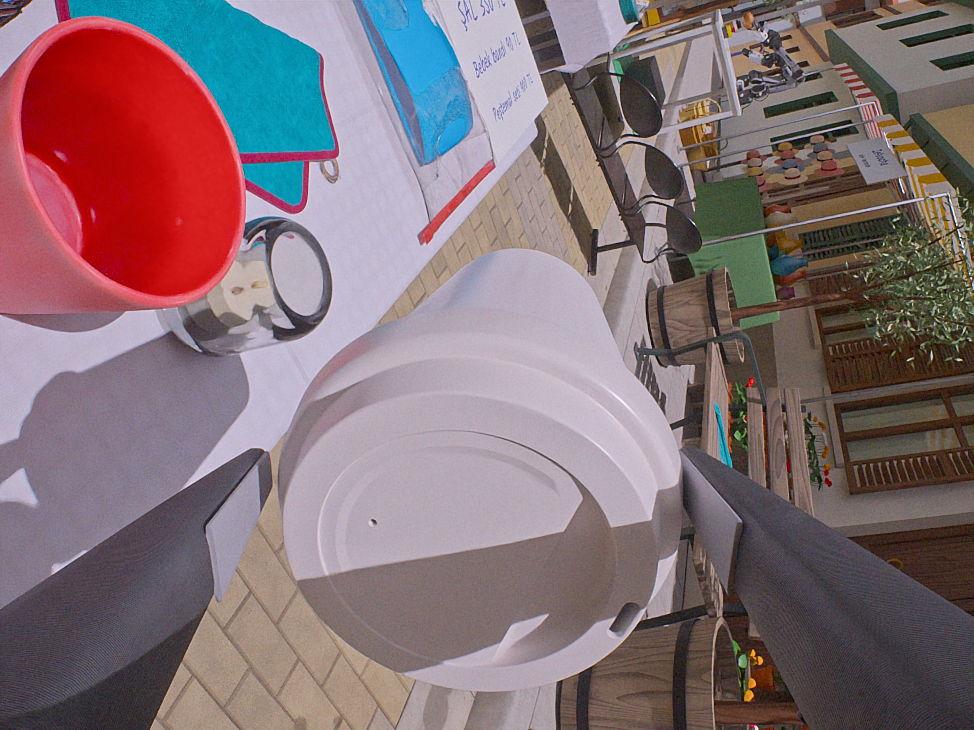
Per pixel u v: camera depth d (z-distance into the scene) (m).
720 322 4.336
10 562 0.272
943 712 0.074
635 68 4.794
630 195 3.737
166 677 0.101
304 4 0.532
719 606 2.863
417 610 0.154
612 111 5.354
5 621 0.086
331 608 0.155
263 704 1.338
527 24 3.723
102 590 0.096
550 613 0.157
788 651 0.106
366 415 0.134
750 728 3.198
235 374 0.412
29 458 0.288
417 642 0.158
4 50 0.300
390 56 0.638
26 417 0.290
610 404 0.141
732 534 0.128
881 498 4.787
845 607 0.096
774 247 5.715
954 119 9.065
